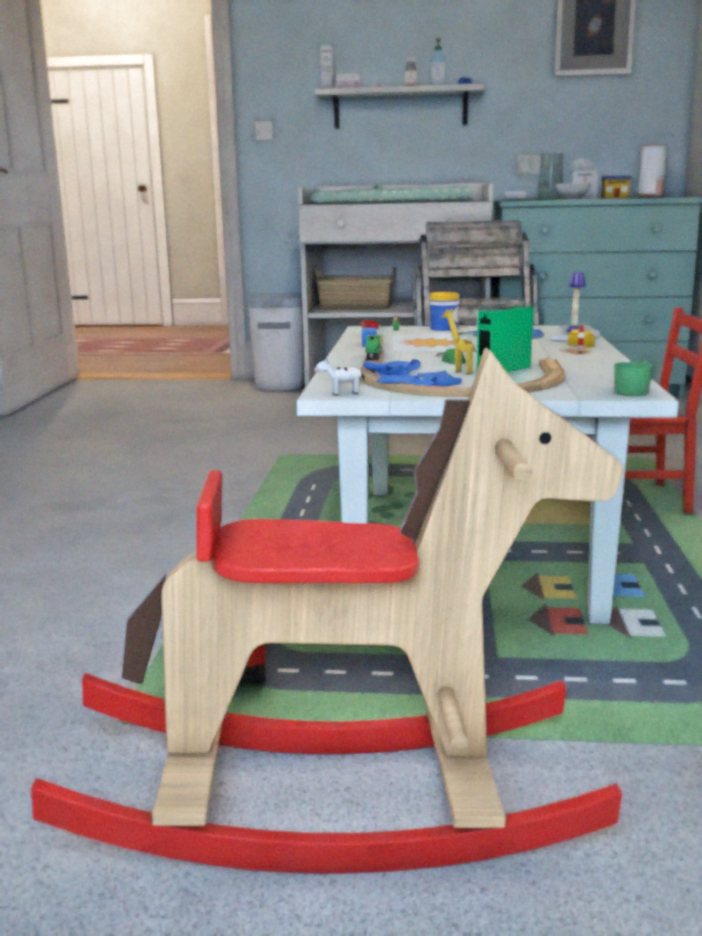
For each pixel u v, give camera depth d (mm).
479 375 1185
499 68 4141
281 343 4275
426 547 1241
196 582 1240
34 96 4222
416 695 1656
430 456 1215
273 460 3189
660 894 1182
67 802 1173
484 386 1182
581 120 4171
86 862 1259
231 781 1428
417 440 3416
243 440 3463
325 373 2026
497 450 1188
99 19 6161
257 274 4508
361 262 4411
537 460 1214
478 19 4092
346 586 1252
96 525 2578
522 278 3691
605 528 1850
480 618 1276
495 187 4288
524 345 2018
